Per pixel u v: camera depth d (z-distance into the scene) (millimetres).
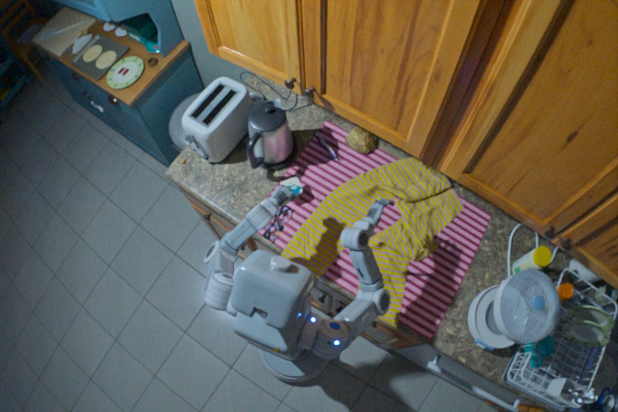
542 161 715
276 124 1283
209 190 1444
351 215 1390
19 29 2710
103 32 1928
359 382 1998
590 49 446
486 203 1401
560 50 491
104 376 1997
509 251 1319
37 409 1866
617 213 646
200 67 2029
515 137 718
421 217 1372
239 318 933
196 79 2095
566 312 1220
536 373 1142
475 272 1303
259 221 1117
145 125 1920
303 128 1536
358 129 1491
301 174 1459
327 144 1488
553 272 1286
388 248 1343
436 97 767
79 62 1841
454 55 645
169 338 2102
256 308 810
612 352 1308
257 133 1286
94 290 2207
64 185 2501
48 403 1893
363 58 812
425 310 1259
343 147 1499
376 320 1317
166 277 2243
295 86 1047
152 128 1983
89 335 2094
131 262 2279
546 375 1135
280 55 976
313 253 1343
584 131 577
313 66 926
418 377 1994
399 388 1975
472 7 534
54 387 1942
